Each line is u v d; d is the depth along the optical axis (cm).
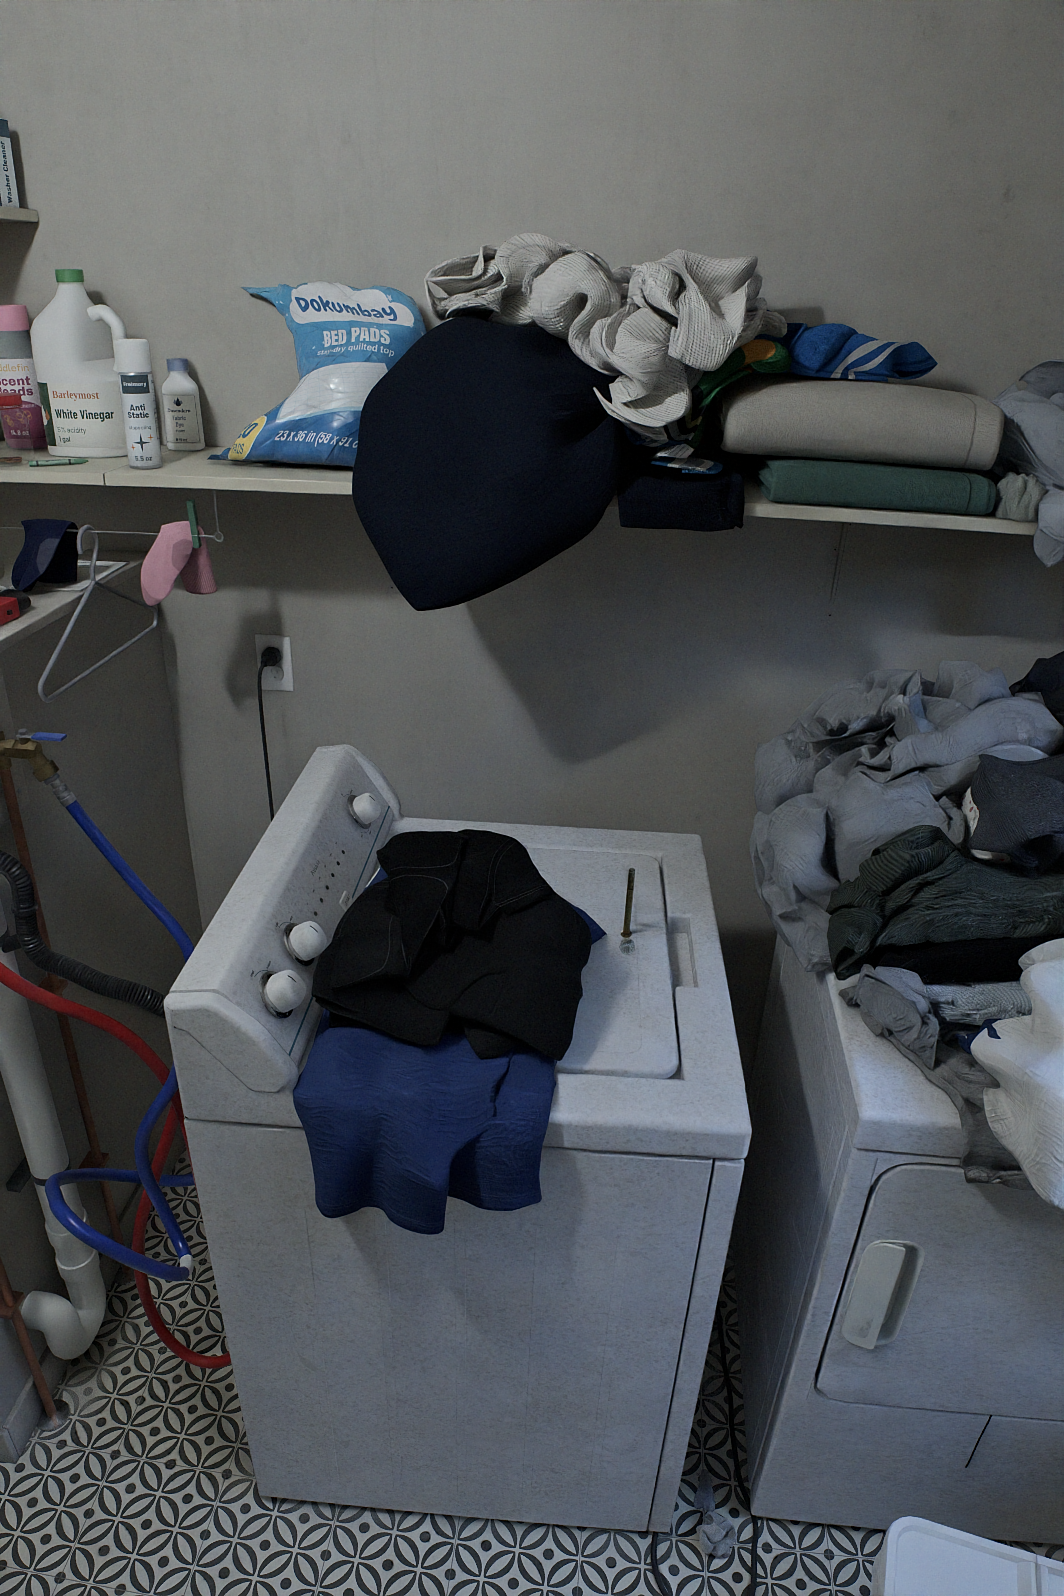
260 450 155.1
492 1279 126.4
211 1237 126.6
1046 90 139.9
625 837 170.3
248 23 147.7
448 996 121.2
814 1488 149.6
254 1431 146.9
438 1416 141.4
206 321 168.7
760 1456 152.3
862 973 126.0
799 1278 138.2
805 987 152.6
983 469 142.2
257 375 171.9
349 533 182.9
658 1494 147.4
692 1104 114.9
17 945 137.4
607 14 142.3
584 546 179.1
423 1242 124.0
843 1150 121.0
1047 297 152.4
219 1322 185.6
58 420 162.5
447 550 142.2
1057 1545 152.8
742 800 198.2
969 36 138.2
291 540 184.7
